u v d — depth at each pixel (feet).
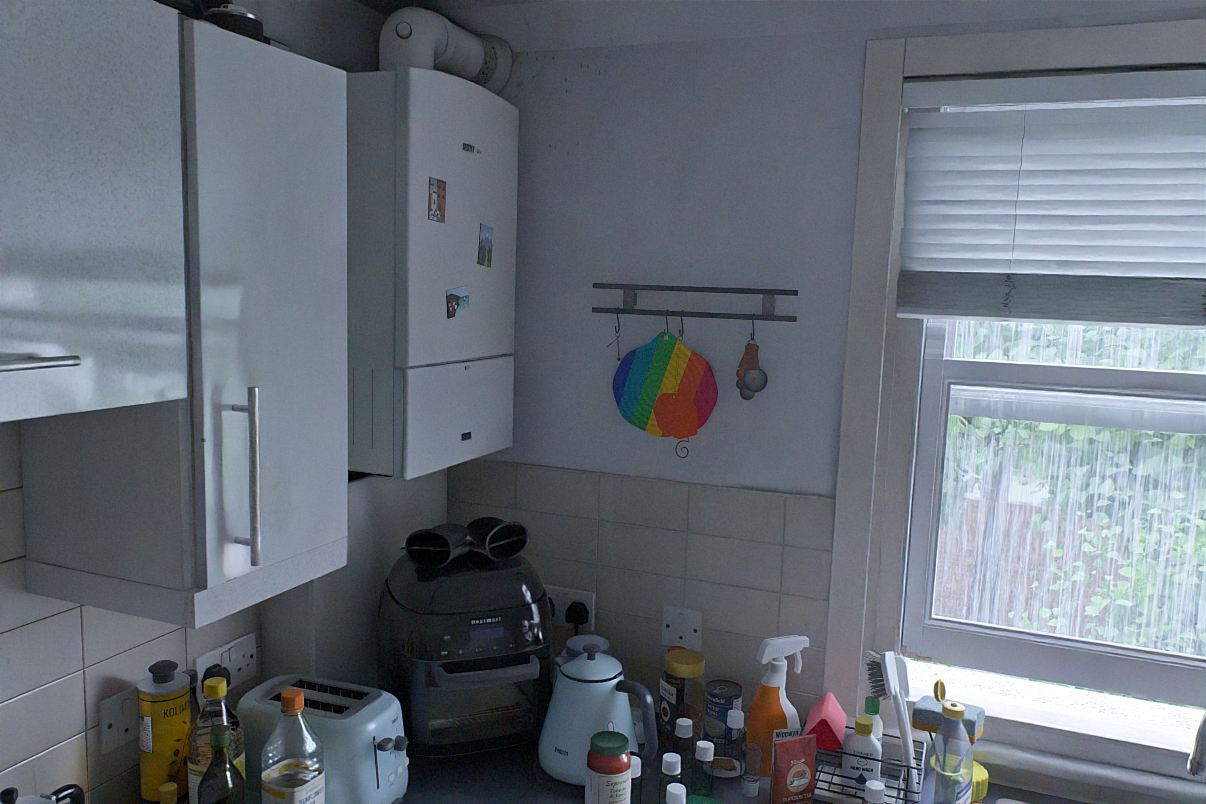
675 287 6.221
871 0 5.631
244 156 4.057
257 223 4.160
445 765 5.747
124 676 4.987
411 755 5.703
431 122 5.355
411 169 5.210
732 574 6.381
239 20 4.127
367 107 5.260
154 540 4.072
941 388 5.885
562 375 6.724
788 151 5.960
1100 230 5.261
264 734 5.138
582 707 5.566
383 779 5.144
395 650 5.656
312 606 5.744
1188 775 5.483
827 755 6.143
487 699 6.096
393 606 5.769
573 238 6.576
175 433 3.958
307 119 4.405
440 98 5.421
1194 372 5.414
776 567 6.260
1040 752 5.756
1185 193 5.119
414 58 5.723
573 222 6.563
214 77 3.869
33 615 4.470
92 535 4.212
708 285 6.250
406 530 6.617
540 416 6.825
